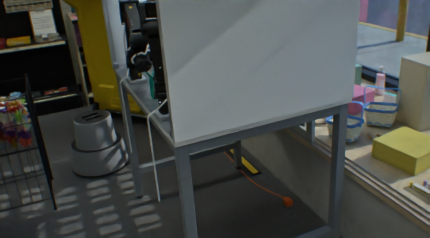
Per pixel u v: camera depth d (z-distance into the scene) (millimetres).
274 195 2708
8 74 4375
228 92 1509
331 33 1610
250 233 2384
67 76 4618
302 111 1690
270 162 2935
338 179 1929
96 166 3014
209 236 2382
